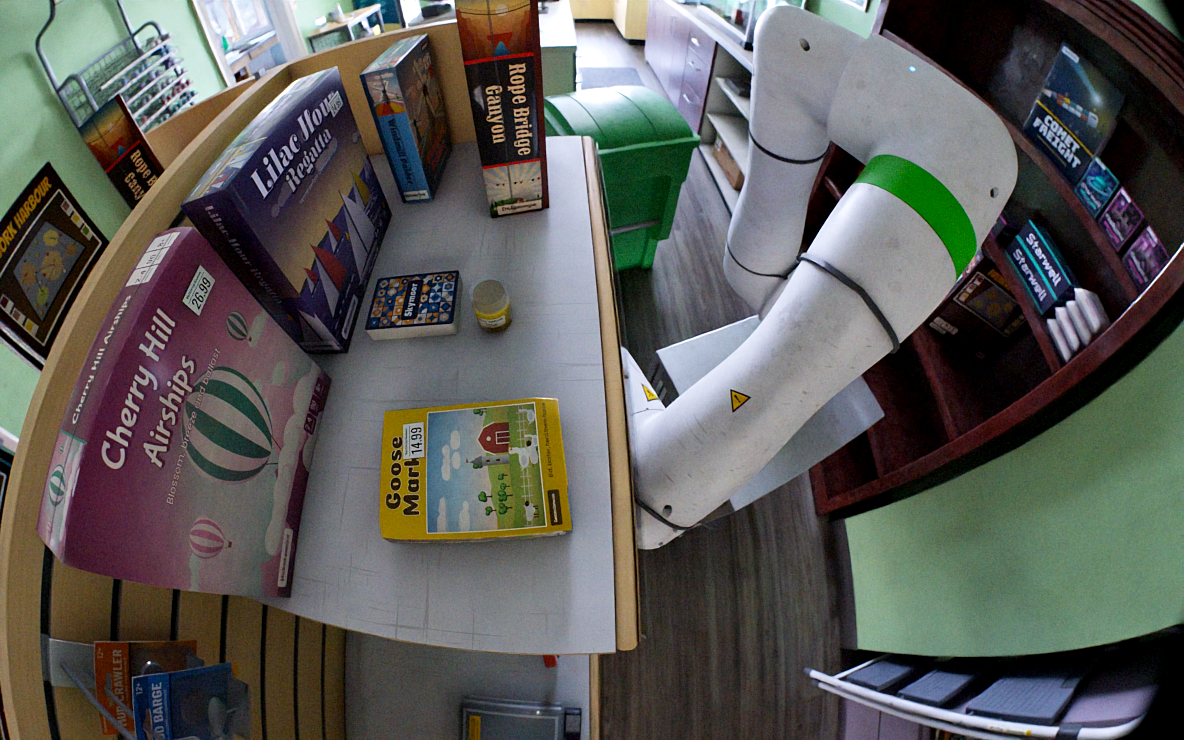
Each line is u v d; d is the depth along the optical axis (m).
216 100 0.400
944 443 0.893
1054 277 0.346
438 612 0.229
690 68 2.251
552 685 0.463
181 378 0.159
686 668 1.001
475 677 0.470
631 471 0.281
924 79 0.171
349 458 0.291
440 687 0.458
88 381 0.107
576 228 0.421
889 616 0.763
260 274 0.245
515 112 0.330
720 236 2.042
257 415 0.226
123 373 0.117
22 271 0.148
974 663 0.398
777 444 0.280
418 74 0.369
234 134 0.325
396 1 3.159
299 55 2.496
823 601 1.056
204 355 0.178
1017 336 0.599
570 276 0.384
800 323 0.258
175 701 0.111
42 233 0.171
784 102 0.304
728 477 0.288
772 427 0.272
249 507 0.205
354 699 0.432
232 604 0.286
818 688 0.868
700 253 1.973
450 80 0.452
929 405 0.988
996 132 0.140
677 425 0.314
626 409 0.308
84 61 0.618
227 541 0.177
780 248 0.504
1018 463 0.440
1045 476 0.351
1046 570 0.272
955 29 0.545
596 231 0.415
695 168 2.403
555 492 0.242
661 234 1.621
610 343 0.340
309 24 2.494
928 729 0.374
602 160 1.196
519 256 0.401
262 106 0.363
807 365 0.254
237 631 0.278
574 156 0.500
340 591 0.233
